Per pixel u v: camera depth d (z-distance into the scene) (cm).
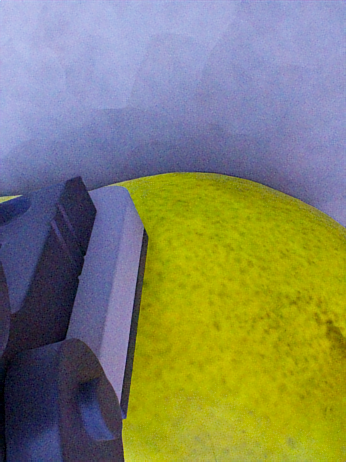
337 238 11.5
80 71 14.0
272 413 9.1
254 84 13.9
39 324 6.9
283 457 9.0
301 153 14.5
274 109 14.1
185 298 9.7
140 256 9.4
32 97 14.4
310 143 14.4
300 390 9.3
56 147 14.9
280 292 10.1
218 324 9.5
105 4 13.3
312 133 14.3
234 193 11.5
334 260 10.9
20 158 15.1
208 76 13.9
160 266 10.0
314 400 9.2
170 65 13.8
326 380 9.5
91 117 14.5
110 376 7.1
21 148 15.0
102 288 8.0
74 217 8.8
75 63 13.9
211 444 8.9
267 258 10.4
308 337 9.8
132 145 14.7
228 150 14.6
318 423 9.2
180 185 11.7
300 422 9.1
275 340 9.6
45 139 14.8
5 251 7.9
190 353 9.3
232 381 9.2
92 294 8.0
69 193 8.8
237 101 14.1
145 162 14.9
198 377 9.2
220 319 9.6
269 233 10.8
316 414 9.2
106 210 9.6
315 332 9.9
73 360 6.1
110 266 8.3
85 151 14.9
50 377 5.7
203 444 8.9
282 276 10.2
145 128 14.5
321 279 10.5
